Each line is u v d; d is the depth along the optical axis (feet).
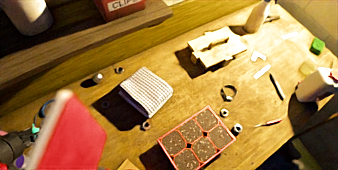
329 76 2.287
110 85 2.683
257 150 2.383
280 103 2.742
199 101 2.664
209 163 2.270
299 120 2.628
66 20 1.442
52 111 0.534
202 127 2.315
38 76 2.198
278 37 3.413
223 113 2.602
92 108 2.498
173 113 2.548
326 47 3.699
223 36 3.048
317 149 4.961
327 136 4.516
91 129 0.758
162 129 2.432
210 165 2.259
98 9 1.504
